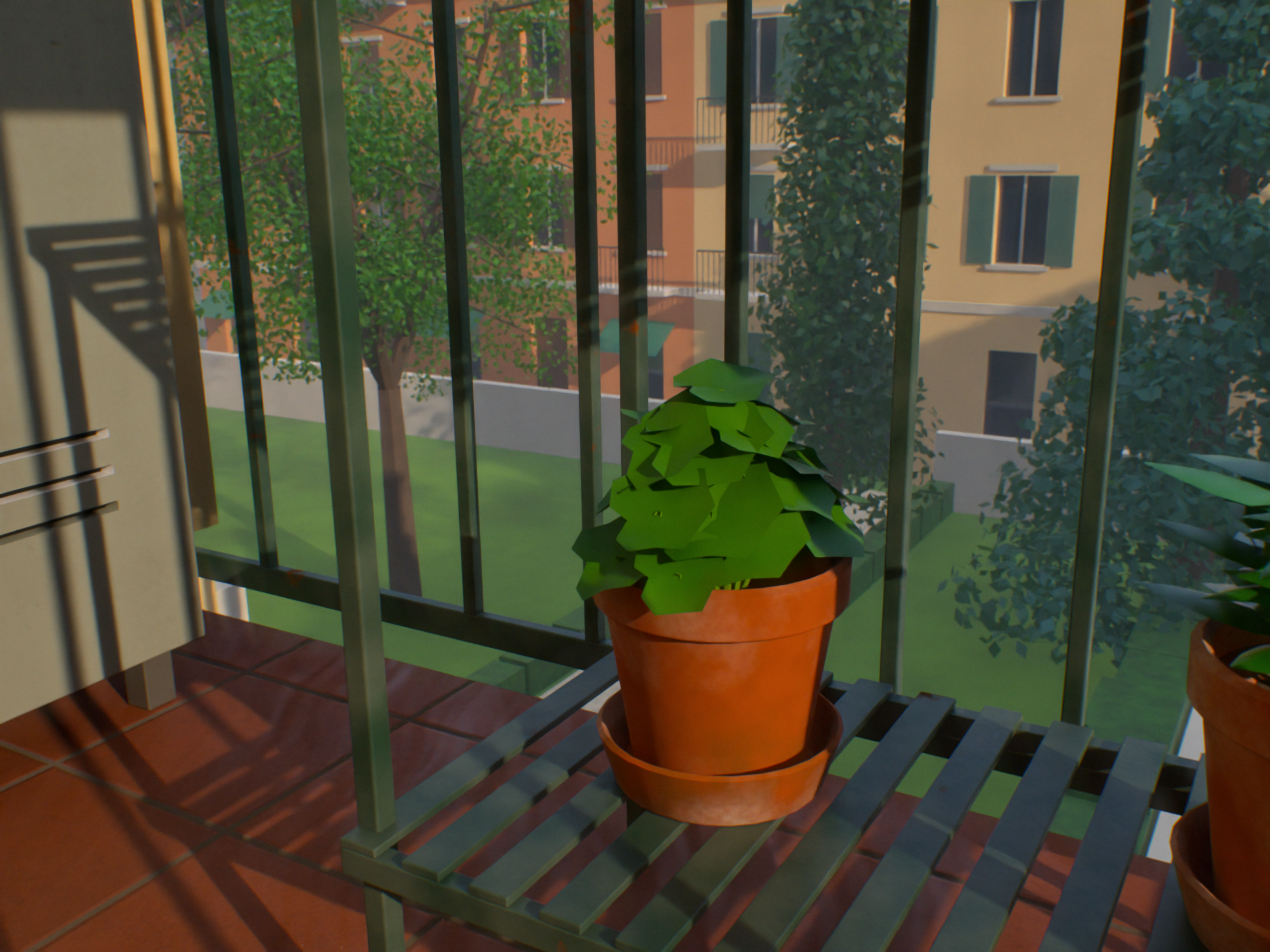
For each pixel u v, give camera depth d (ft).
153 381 3.217
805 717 1.949
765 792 1.880
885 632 2.508
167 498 3.303
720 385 1.916
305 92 1.625
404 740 3.307
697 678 1.846
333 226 1.662
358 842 1.885
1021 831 1.890
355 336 1.725
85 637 3.135
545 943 1.720
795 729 1.934
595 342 2.725
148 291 3.168
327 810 2.965
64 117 2.904
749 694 1.855
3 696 2.956
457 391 2.940
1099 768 2.188
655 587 1.740
